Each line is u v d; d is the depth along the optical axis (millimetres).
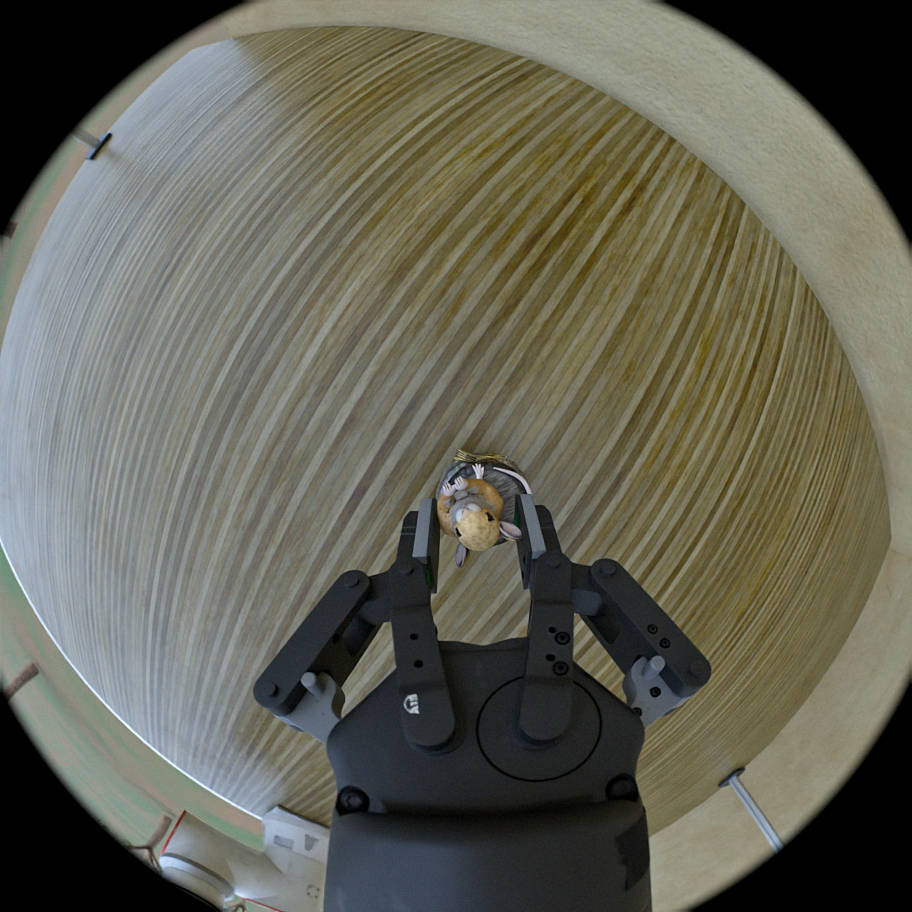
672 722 279
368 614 113
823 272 205
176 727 275
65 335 199
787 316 217
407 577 113
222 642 249
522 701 67
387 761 61
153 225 192
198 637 249
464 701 75
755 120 105
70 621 253
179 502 230
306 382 221
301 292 212
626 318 219
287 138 188
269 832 251
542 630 86
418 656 82
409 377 223
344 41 158
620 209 206
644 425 230
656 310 218
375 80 178
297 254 208
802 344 221
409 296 215
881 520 263
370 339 219
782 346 221
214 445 225
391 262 211
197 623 246
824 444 236
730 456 235
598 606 109
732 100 102
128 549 236
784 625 268
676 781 312
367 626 116
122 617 248
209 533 234
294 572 239
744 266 211
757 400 228
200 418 222
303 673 81
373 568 239
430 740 60
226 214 198
